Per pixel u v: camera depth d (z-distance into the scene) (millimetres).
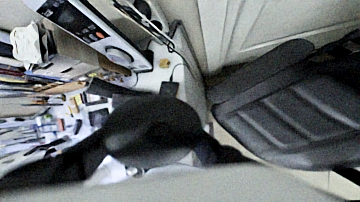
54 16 157
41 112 698
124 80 385
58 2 133
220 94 310
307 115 363
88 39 200
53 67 249
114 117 58
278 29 379
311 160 345
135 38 323
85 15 148
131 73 365
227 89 300
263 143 422
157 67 314
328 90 330
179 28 269
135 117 61
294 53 231
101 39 198
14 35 191
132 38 322
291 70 326
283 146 390
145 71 322
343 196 672
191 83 372
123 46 212
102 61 271
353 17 342
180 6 226
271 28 371
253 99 399
